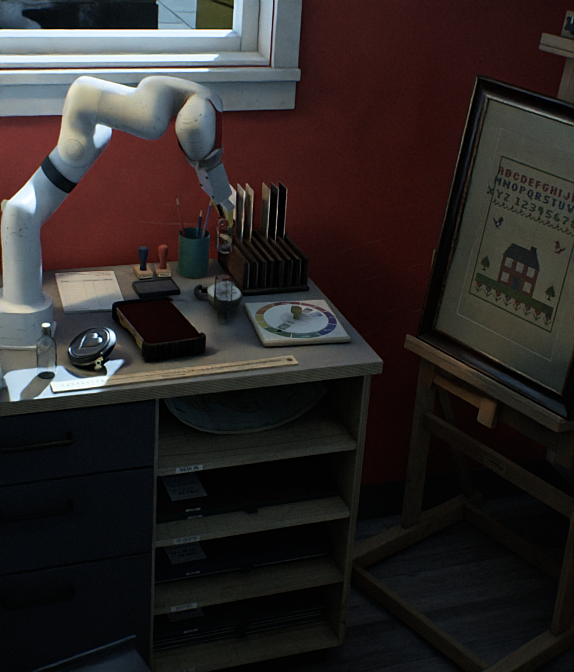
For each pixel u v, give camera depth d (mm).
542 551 3238
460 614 3068
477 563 3275
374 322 3178
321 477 2733
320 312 2639
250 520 2586
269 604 2792
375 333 3193
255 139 2849
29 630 2434
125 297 2673
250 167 2872
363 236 3062
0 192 2674
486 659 2918
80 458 2321
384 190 3032
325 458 2772
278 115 2846
